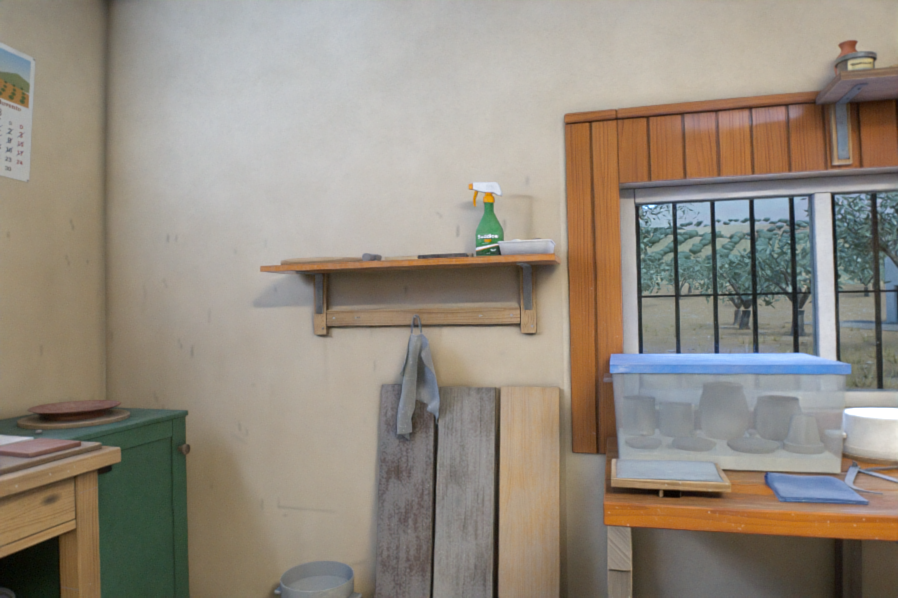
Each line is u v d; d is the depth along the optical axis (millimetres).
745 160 1660
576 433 1769
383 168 1957
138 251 2208
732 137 1670
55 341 2034
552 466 1740
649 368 1372
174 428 1923
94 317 2196
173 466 1913
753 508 1083
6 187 1871
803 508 1073
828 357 1677
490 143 1865
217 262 2116
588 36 1791
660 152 1720
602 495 1757
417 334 1916
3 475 1162
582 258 1773
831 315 1677
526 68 1839
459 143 1891
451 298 1889
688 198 1784
